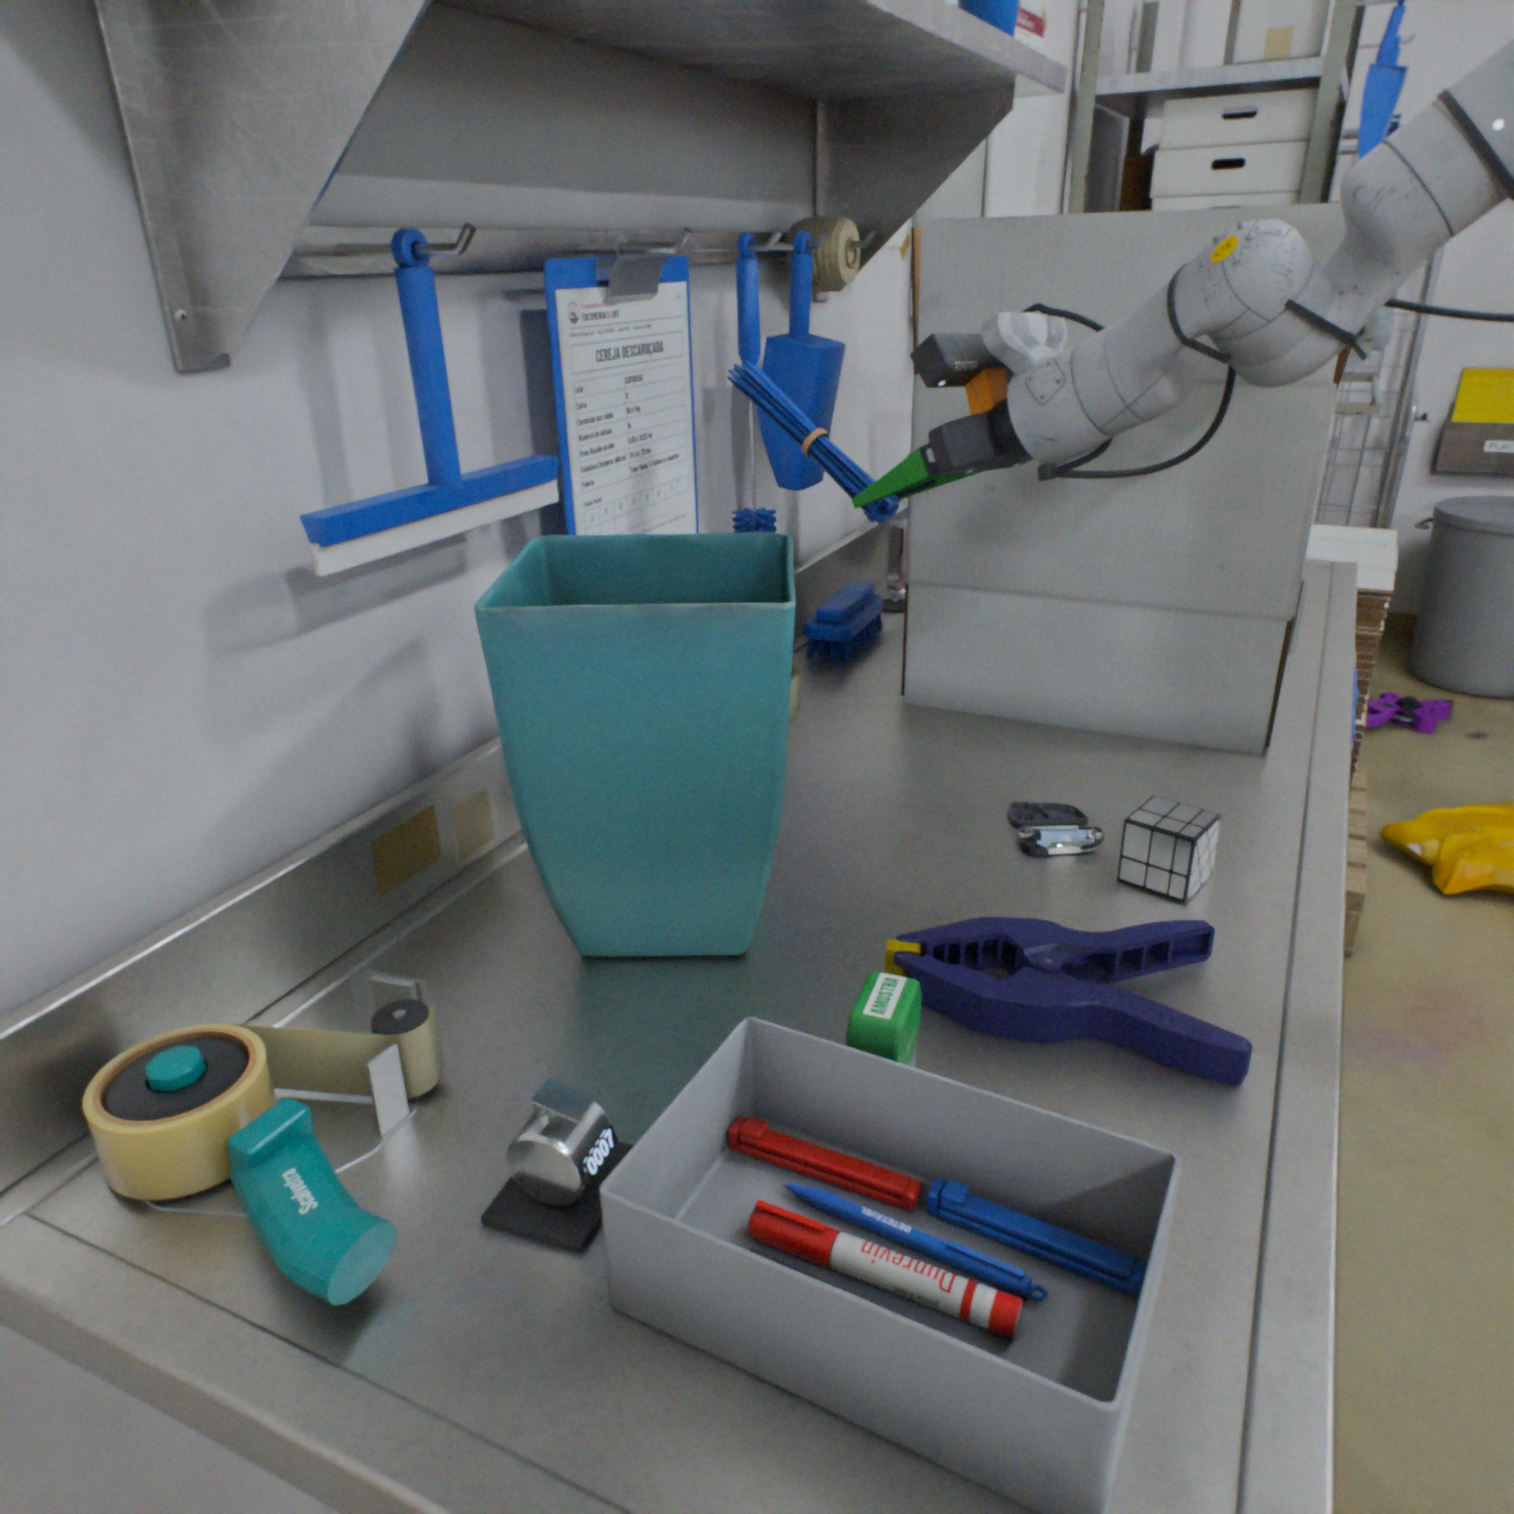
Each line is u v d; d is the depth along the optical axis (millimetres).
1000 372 870
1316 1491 478
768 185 1315
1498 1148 1750
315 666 820
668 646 702
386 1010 699
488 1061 736
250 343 730
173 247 668
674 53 1038
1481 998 2089
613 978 817
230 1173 613
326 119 595
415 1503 479
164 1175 623
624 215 1071
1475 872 2385
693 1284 525
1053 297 1074
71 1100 666
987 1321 538
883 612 1628
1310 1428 502
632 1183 561
